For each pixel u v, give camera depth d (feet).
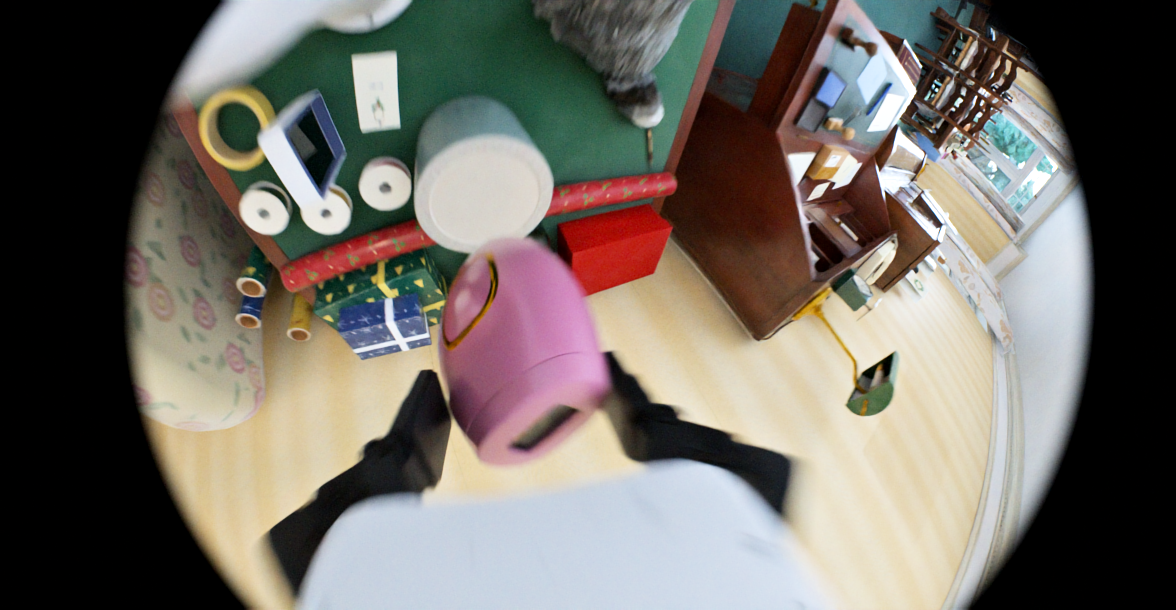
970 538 1.050
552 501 0.166
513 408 0.286
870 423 2.011
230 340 0.871
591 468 1.600
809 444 1.852
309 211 0.822
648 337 2.247
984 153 6.601
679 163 2.523
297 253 0.956
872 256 2.453
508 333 0.338
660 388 2.004
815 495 1.589
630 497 0.170
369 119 0.775
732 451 0.249
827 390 2.184
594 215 1.843
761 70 3.752
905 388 2.324
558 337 0.330
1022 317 3.605
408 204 1.159
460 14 0.656
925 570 1.000
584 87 1.120
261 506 0.797
